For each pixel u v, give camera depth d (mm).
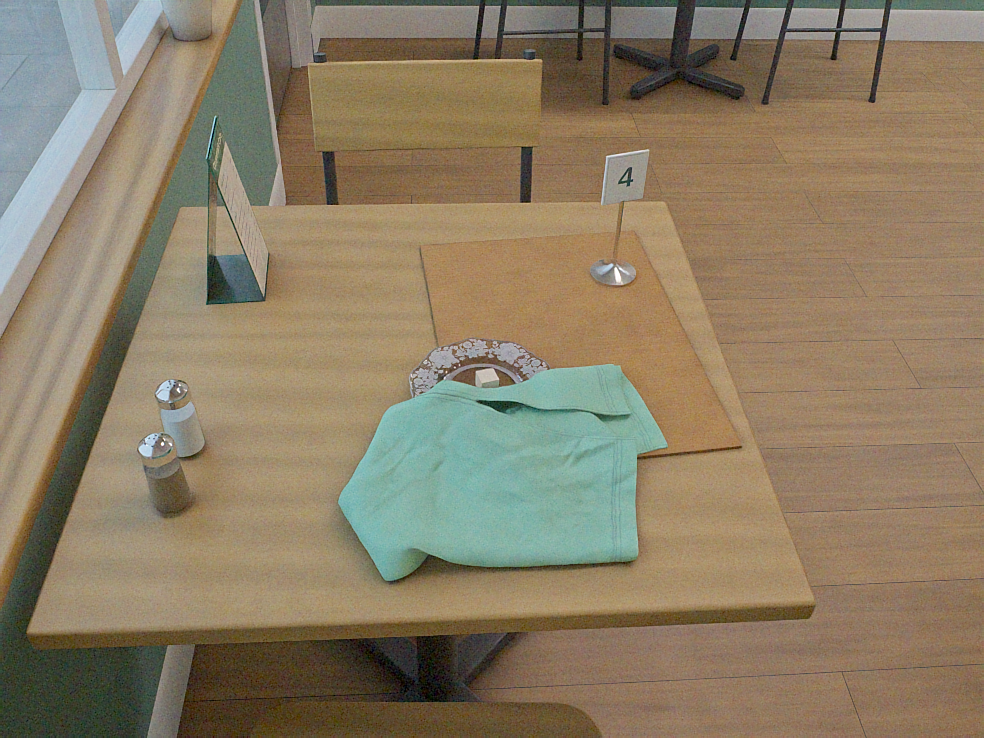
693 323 1152
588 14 3690
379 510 880
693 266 2551
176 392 908
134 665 1323
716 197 2833
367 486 898
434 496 910
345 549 876
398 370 1070
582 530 891
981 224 2762
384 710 1060
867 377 2221
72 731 1094
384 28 3673
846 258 2603
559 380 1019
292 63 3451
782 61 3634
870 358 2275
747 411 2120
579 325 1136
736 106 3316
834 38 3612
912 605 1732
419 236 1281
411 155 2977
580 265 1232
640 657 1636
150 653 1397
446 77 1548
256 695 1561
